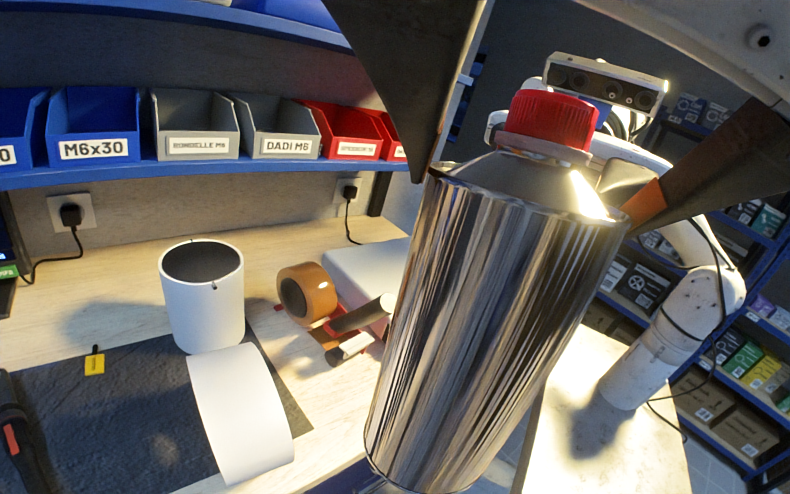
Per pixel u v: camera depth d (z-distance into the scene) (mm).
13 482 188
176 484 274
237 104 514
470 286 109
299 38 451
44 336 351
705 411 1495
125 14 329
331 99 729
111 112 437
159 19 391
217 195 682
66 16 313
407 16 63
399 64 75
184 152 408
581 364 621
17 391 268
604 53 1916
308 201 864
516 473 418
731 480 1261
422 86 81
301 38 444
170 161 401
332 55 661
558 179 106
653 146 1829
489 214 99
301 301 496
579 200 104
